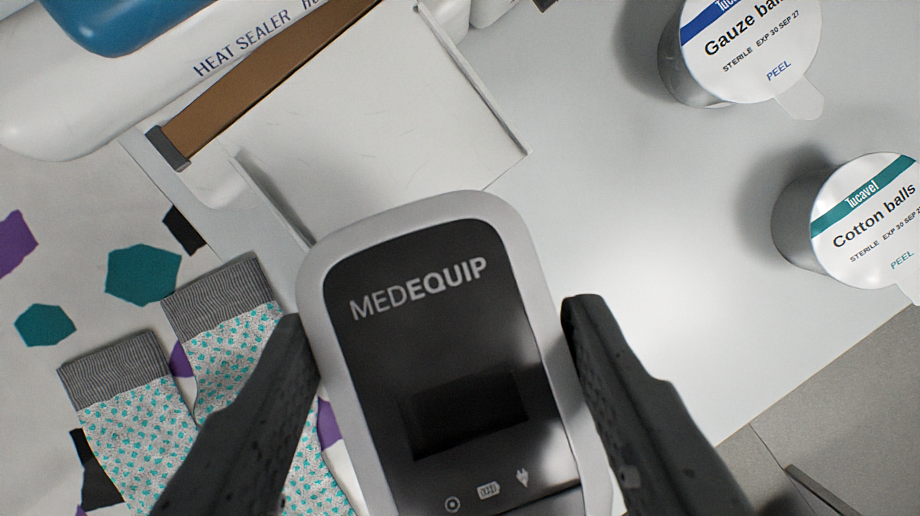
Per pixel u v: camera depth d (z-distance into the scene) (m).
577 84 0.304
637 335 0.326
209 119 0.233
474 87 0.234
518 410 0.102
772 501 1.333
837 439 1.316
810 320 0.329
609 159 0.311
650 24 0.301
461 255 0.099
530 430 0.100
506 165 0.240
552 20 0.299
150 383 0.310
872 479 1.334
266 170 0.236
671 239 0.319
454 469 0.099
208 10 0.151
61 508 0.327
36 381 0.316
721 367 0.331
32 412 0.319
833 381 1.295
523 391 0.100
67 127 0.147
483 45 0.300
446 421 0.101
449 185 0.240
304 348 0.104
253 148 0.235
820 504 1.339
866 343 1.284
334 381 0.100
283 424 0.089
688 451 0.072
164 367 0.312
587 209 0.314
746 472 1.320
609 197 0.314
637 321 0.325
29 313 0.310
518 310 0.100
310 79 0.232
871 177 0.269
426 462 0.099
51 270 0.307
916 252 0.276
